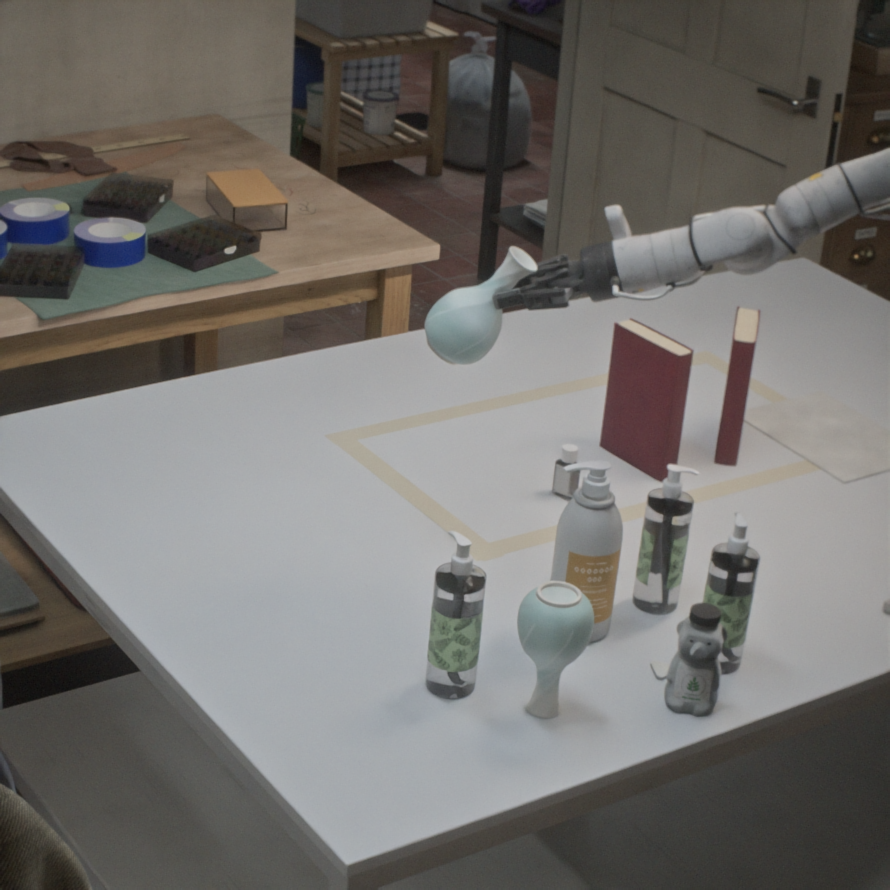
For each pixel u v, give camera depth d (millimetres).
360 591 2696
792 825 3134
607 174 4734
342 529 2846
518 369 3356
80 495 2913
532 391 3280
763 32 4121
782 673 2546
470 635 2422
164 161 3882
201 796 3167
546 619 2343
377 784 2314
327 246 3487
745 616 2494
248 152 3946
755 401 3283
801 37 4024
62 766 3226
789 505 2958
